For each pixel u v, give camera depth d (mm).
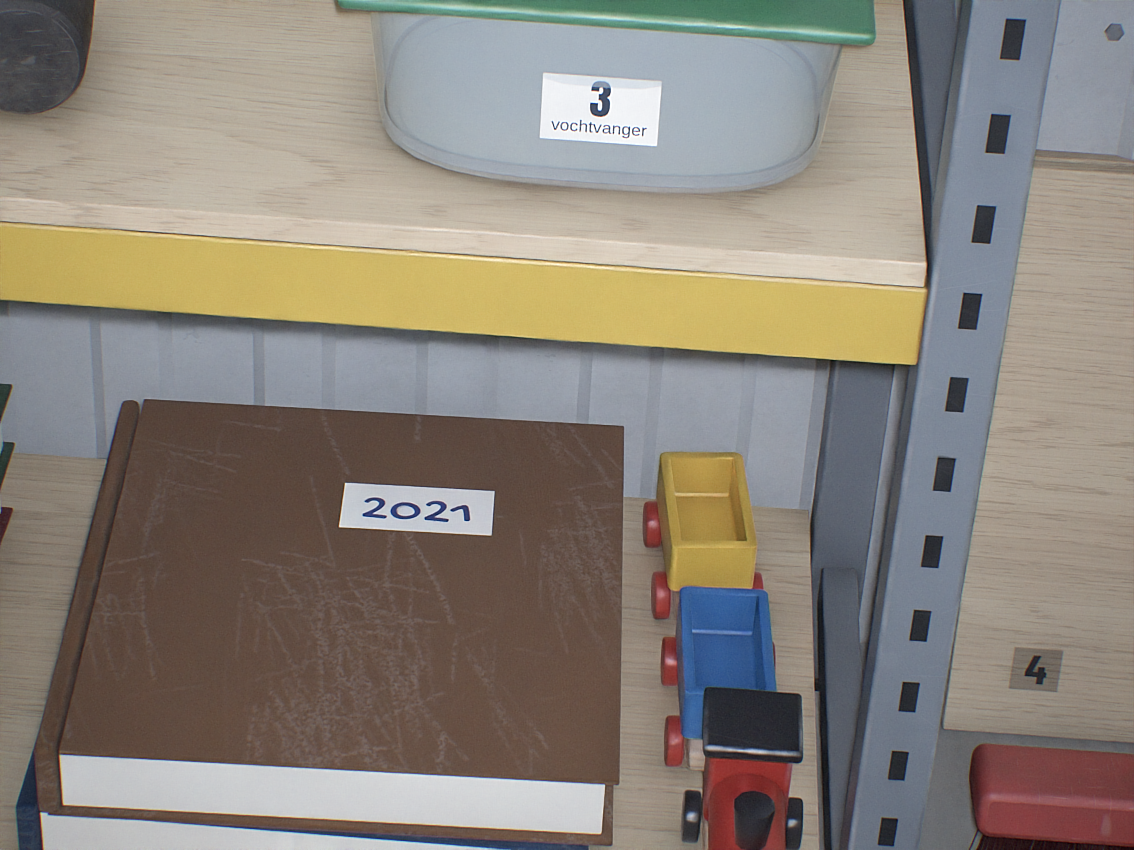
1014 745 1645
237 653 1514
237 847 1493
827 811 1615
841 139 1300
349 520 1608
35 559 1709
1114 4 1599
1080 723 1802
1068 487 1727
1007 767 1623
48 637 1653
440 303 1243
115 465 1638
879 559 1832
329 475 1641
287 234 1228
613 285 1233
